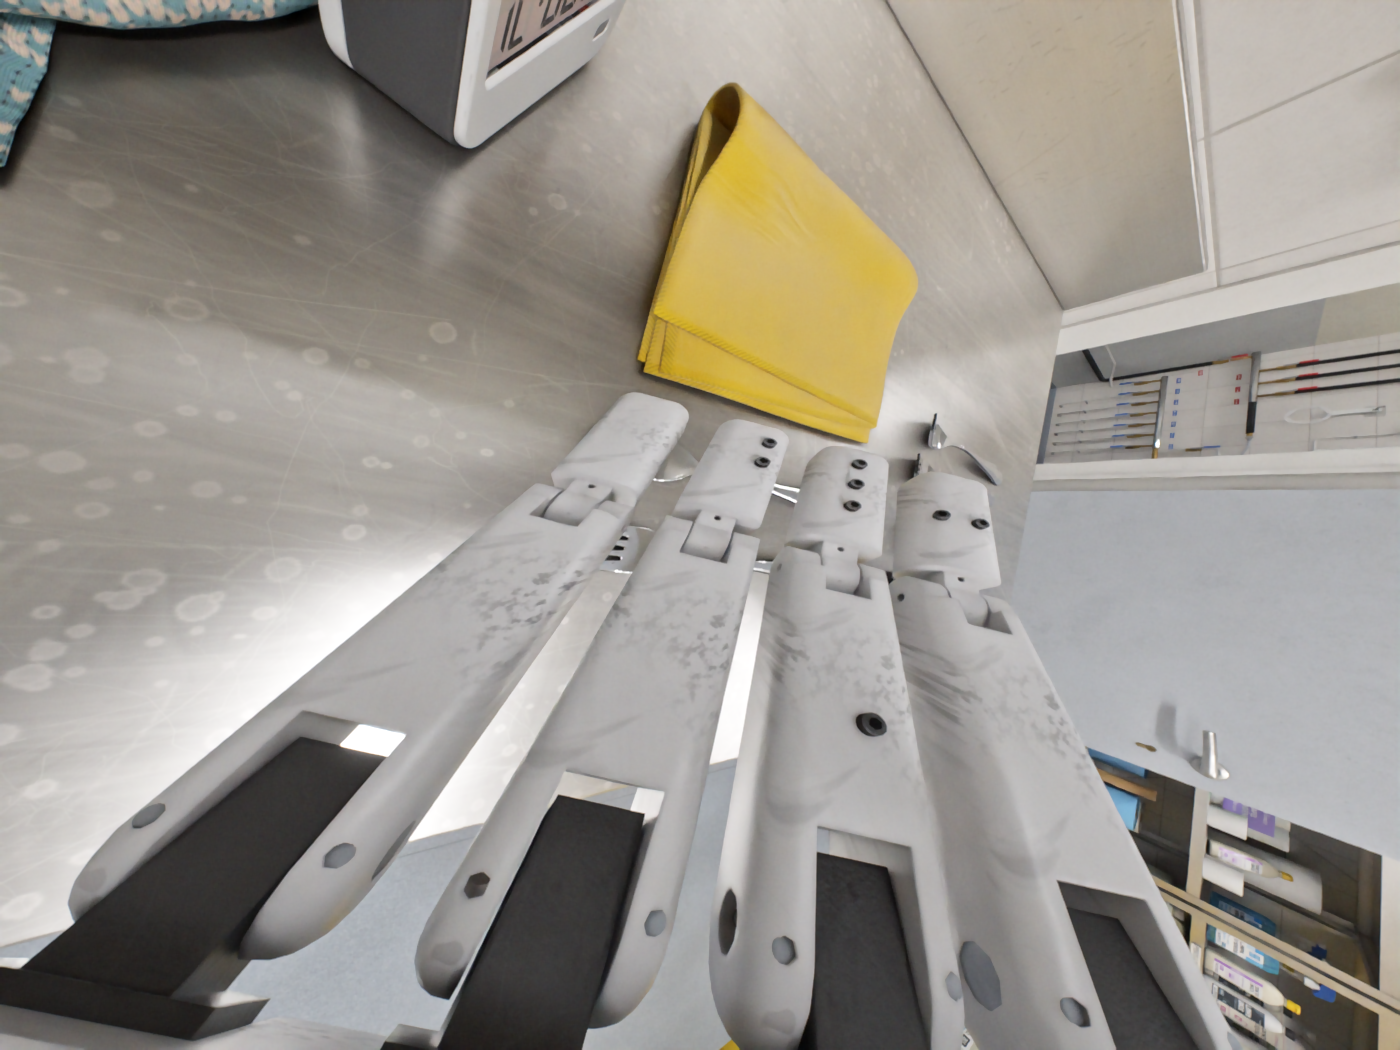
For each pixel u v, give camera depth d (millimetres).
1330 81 243
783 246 172
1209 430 2370
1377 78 238
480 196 117
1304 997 1623
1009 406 367
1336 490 856
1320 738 786
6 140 72
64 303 77
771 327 171
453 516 116
